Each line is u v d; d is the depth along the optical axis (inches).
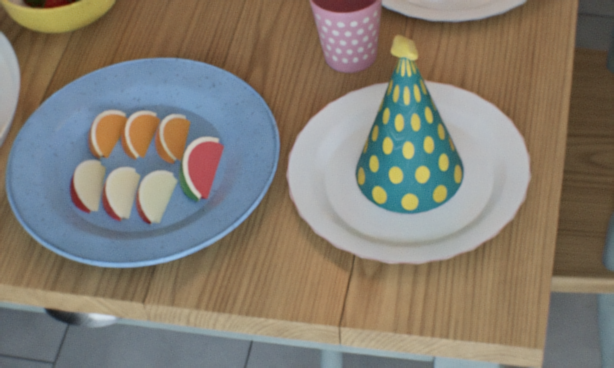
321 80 54.68
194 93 53.81
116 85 54.34
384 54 55.38
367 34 53.25
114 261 48.21
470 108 52.33
